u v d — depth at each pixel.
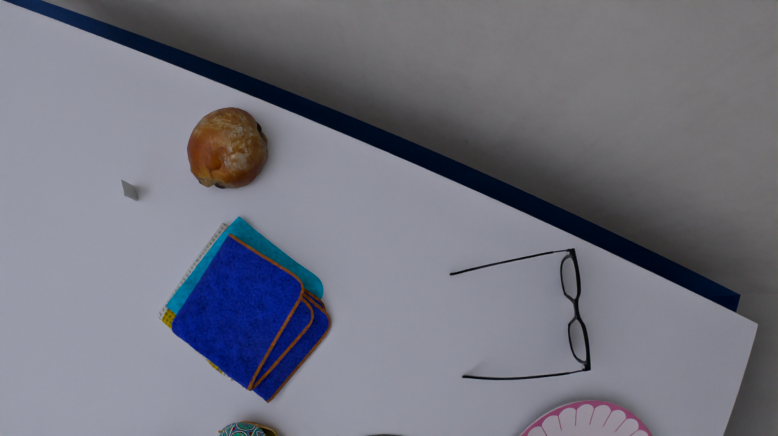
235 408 0.521
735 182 0.464
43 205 0.563
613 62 0.393
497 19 0.414
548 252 0.508
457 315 0.545
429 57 0.533
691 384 0.529
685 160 0.479
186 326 0.502
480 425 0.521
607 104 0.459
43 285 0.543
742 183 0.459
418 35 0.498
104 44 0.609
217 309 0.509
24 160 0.575
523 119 0.575
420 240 0.561
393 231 0.562
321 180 0.573
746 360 0.534
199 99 0.592
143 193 0.568
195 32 0.744
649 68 0.375
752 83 0.322
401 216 0.566
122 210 0.563
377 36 0.536
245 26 0.649
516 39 0.430
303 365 0.532
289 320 0.516
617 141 0.516
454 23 0.449
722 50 0.310
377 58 0.589
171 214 0.563
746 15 0.268
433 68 0.554
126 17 0.799
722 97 0.357
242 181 0.545
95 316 0.537
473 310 0.546
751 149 0.398
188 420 0.516
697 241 0.662
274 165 0.576
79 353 0.528
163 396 0.521
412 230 0.563
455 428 0.520
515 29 0.416
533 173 0.722
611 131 0.503
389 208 0.567
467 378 0.531
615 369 0.533
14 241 0.553
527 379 0.531
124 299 0.542
